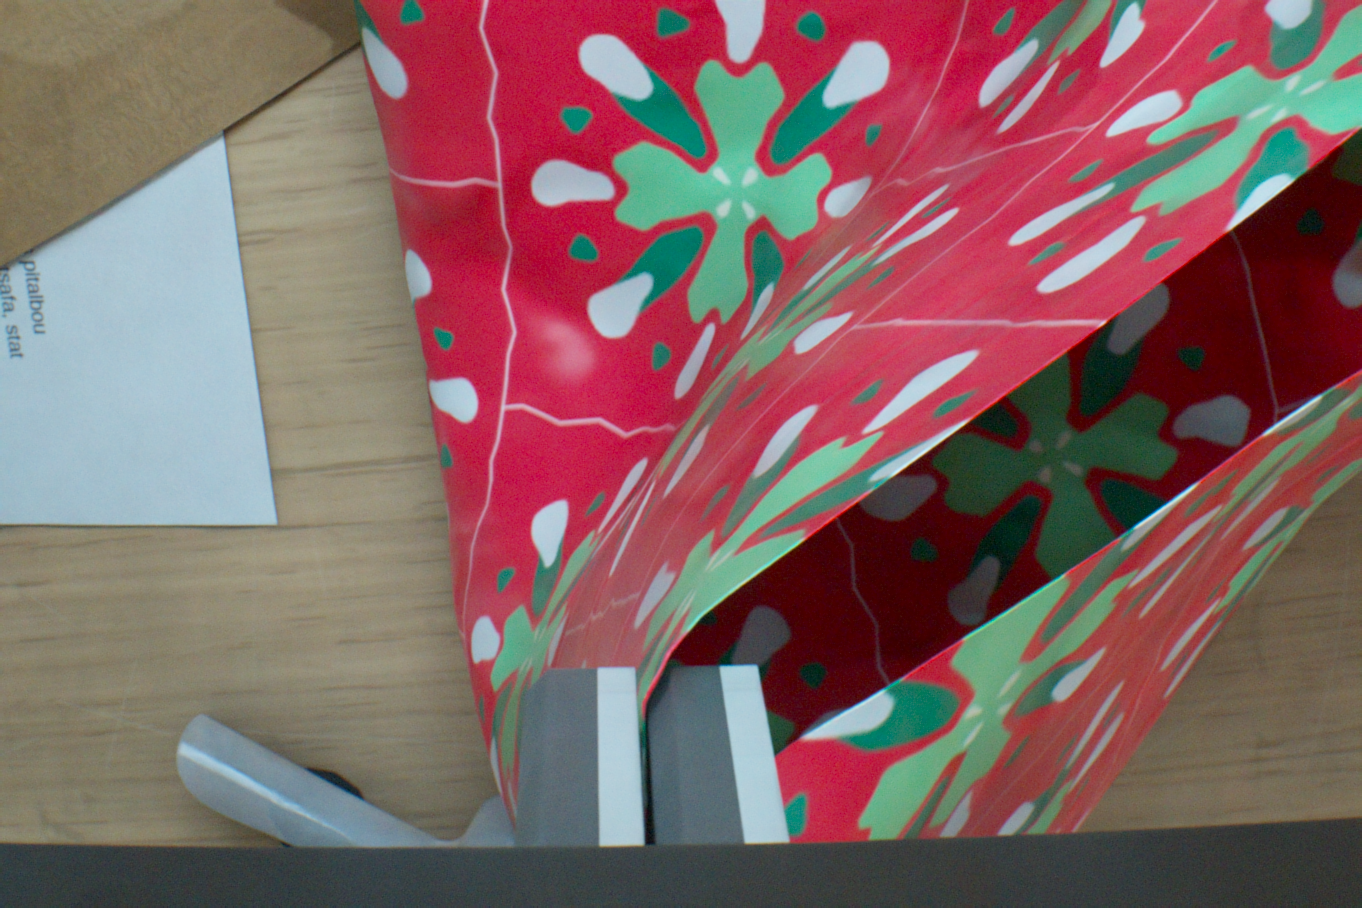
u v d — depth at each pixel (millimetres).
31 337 450
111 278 445
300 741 456
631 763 200
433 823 454
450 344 420
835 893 153
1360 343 394
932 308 272
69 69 437
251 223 439
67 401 451
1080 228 267
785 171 393
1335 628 419
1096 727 316
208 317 443
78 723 464
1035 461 420
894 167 369
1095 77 319
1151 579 270
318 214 437
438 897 153
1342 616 419
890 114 381
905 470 426
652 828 202
